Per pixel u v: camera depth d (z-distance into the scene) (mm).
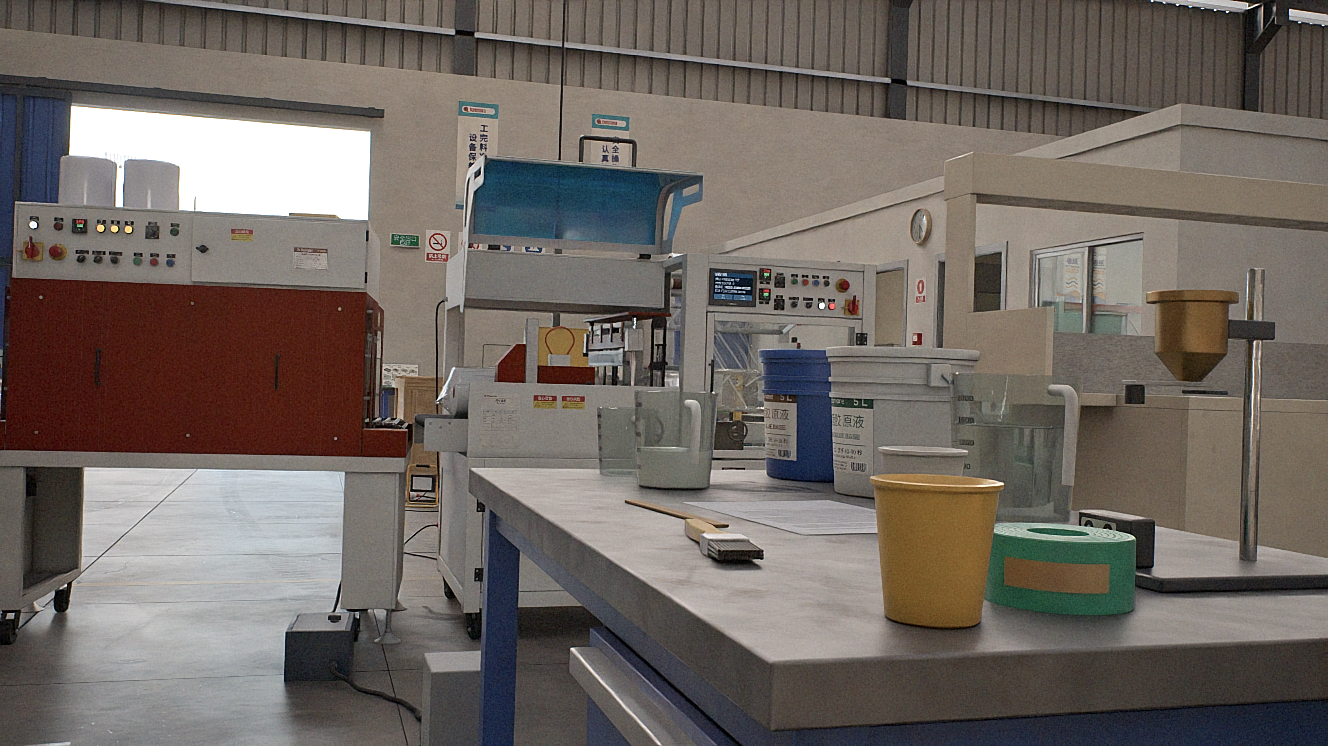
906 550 748
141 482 9808
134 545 6426
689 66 15616
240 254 4195
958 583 742
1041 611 813
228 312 4186
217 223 4182
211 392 4176
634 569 940
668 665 944
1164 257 7057
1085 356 2839
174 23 13819
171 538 6725
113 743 3084
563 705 3569
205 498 8783
